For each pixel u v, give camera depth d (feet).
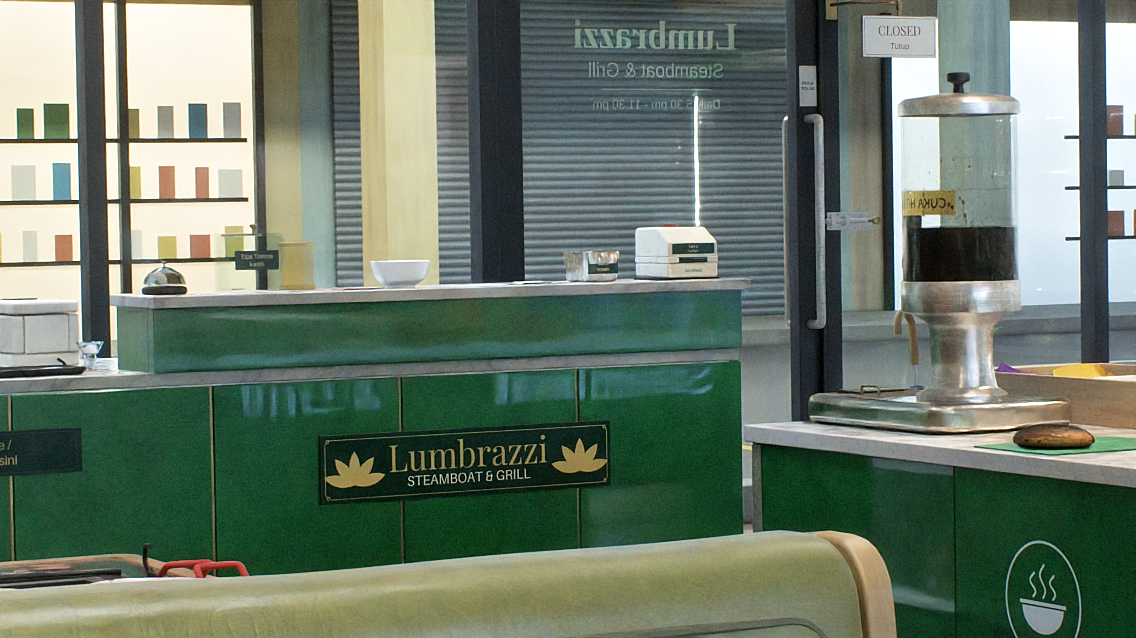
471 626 5.979
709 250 19.099
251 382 17.547
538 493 18.433
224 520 17.423
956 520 12.649
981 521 12.487
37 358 17.906
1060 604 12.020
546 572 6.135
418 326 18.003
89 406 17.003
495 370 18.319
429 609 5.952
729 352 19.136
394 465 17.930
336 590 5.909
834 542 6.552
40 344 17.914
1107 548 11.736
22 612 5.585
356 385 17.813
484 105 24.292
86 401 16.993
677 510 18.924
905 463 12.978
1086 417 13.737
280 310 17.561
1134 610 11.598
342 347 17.762
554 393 18.470
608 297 18.639
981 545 12.493
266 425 17.537
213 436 17.391
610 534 18.691
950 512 12.686
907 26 25.893
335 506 17.767
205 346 17.337
